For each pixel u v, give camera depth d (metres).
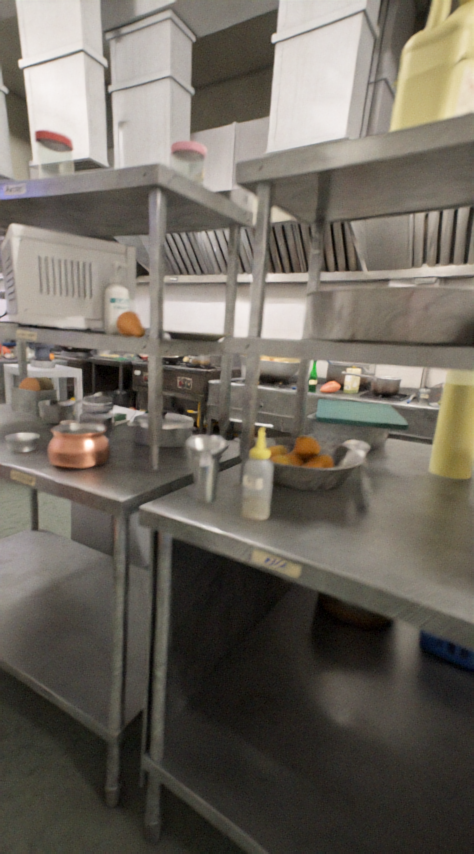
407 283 3.758
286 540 0.883
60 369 3.348
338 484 1.187
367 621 1.674
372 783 1.142
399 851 1.021
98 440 1.255
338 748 1.216
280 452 1.312
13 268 1.317
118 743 1.221
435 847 1.038
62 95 2.972
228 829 1.040
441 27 0.922
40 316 1.354
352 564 0.809
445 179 0.975
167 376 4.531
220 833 1.233
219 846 1.208
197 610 1.271
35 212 1.471
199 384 4.338
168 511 0.987
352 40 2.561
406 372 3.863
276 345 1.028
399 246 3.589
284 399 3.739
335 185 1.016
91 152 2.955
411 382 3.855
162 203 1.109
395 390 3.491
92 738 1.457
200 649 1.323
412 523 1.010
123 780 1.342
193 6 3.030
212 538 0.912
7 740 1.451
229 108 4.495
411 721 1.318
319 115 2.690
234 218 1.327
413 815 1.089
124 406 4.981
